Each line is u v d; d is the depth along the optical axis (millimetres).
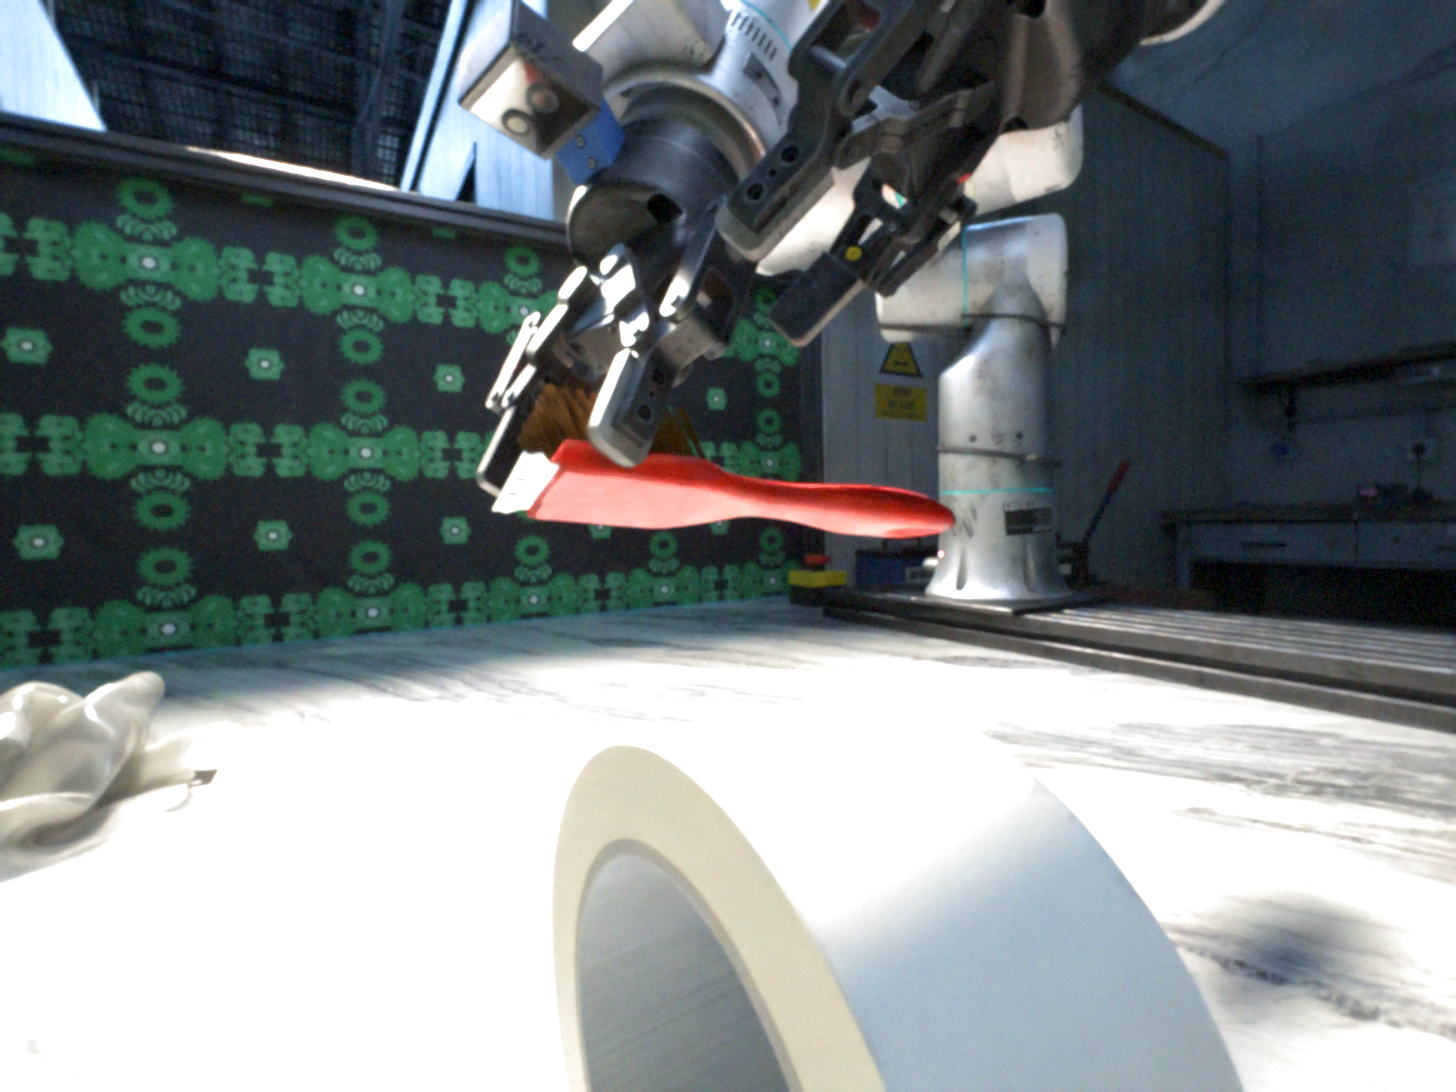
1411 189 2735
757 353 1174
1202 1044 79
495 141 1954
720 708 516
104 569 753
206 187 790
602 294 290
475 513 948
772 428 1193
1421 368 2610
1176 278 3052
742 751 97
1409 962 213
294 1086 176
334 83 11747
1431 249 2693
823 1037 68
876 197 282
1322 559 2465
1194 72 3372
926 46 228
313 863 292
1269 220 3137
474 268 941
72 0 9860
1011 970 74
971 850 85
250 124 12176
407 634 899
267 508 827
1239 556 2684
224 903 263
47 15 2399
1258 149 3162
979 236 742
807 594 1081
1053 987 75
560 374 301
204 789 379
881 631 838
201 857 300
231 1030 196
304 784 383
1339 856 279
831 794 88
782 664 664
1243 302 3236
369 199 850
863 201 285
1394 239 2784
